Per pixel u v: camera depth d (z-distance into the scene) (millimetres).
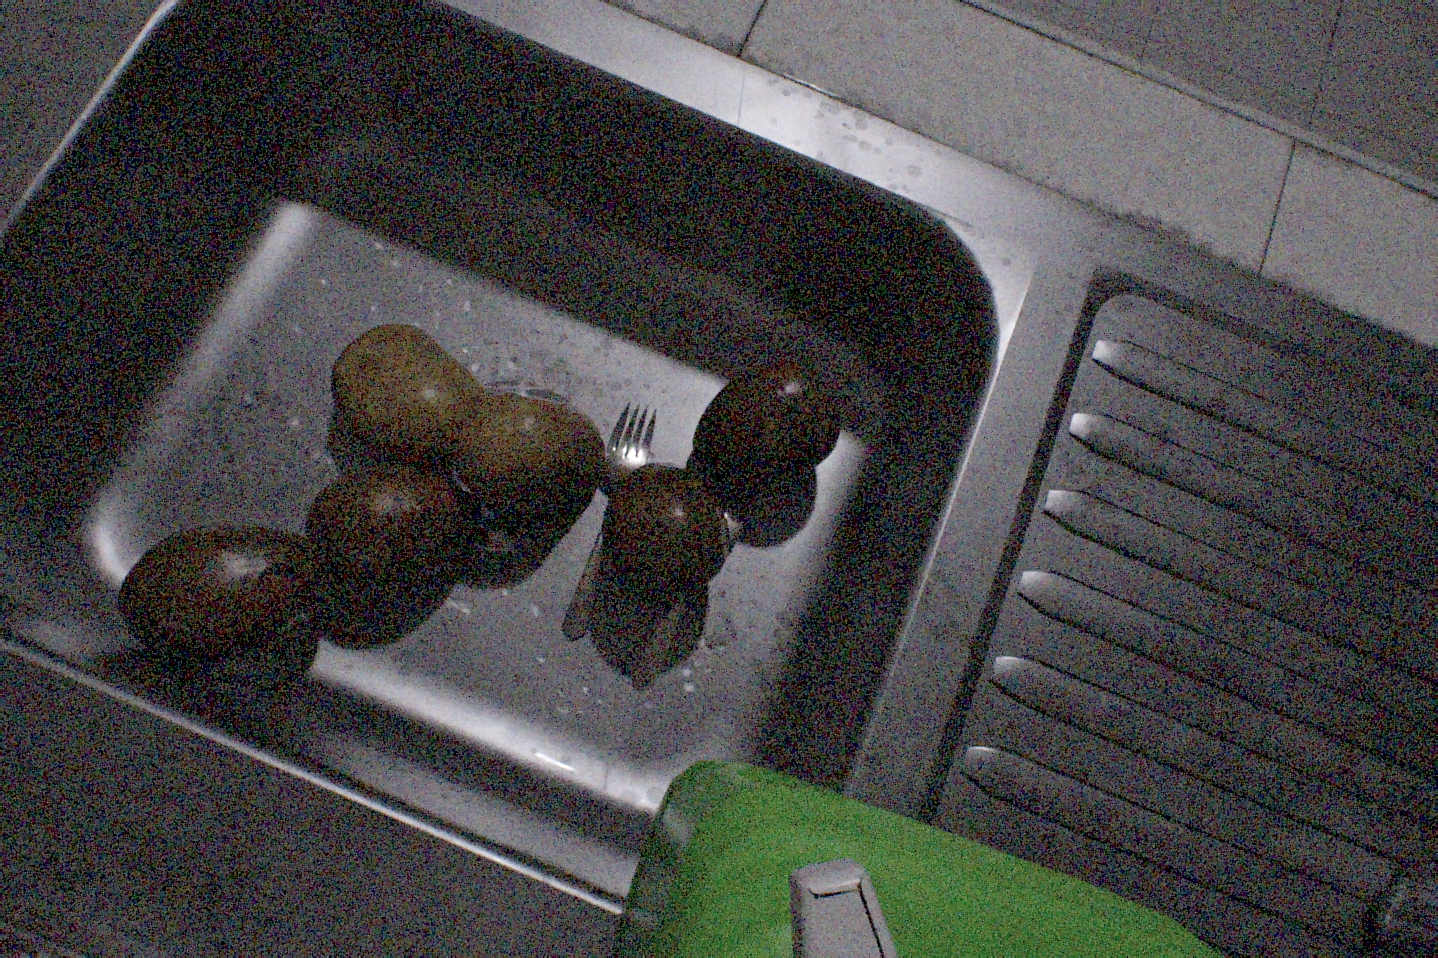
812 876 141
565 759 541
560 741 545
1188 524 471
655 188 570
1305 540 474
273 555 475
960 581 448
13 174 454
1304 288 515
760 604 579
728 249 598
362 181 624
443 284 614
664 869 280
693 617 573
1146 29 1706
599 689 557
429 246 620
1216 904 424
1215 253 515
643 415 600
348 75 577
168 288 559
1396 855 435
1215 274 507
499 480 507
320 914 384
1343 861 434
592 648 563
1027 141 522
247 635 467
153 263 541
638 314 621
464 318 610
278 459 574
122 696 399
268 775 396
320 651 544
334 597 555
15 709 393
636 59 506
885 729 426
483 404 517
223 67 531
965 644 440
